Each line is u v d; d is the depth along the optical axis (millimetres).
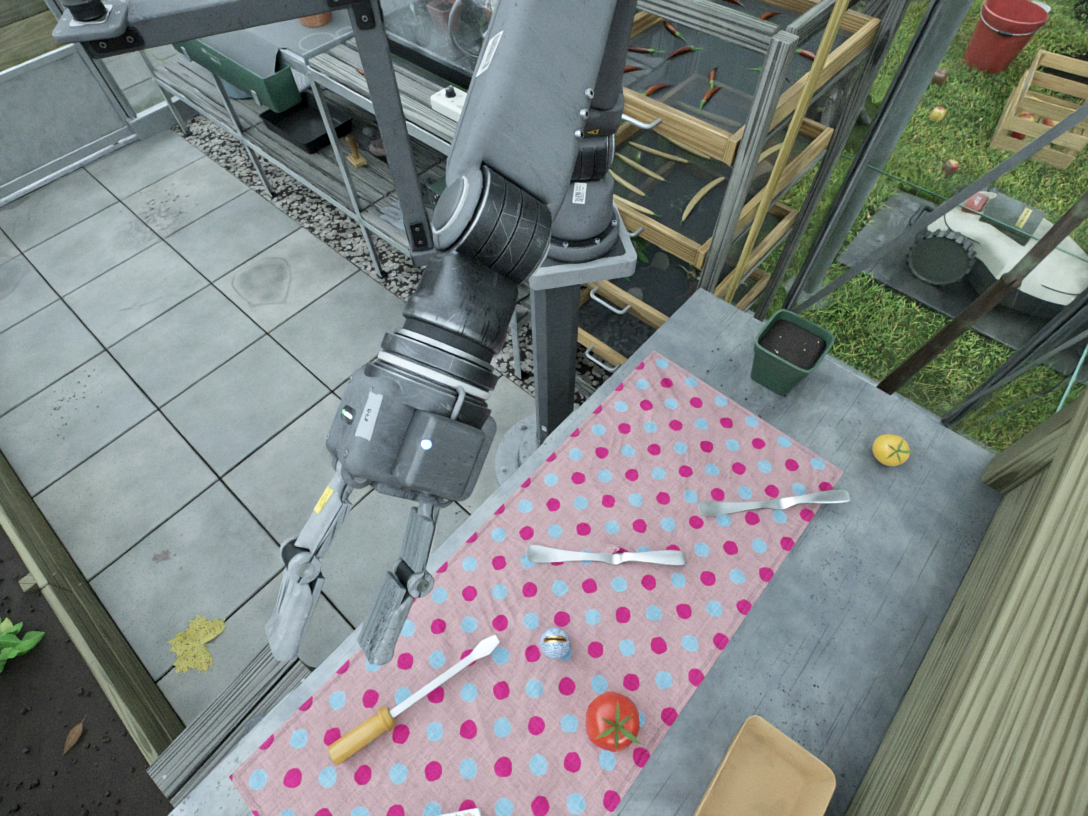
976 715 213
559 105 308
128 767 1196
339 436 283
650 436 803
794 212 1427
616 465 780
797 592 686
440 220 286
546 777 589
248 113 2267
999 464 734
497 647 657
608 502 751
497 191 278
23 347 2022
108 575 1575
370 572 1571
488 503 754
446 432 263
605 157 687
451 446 266
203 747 1106
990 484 753
